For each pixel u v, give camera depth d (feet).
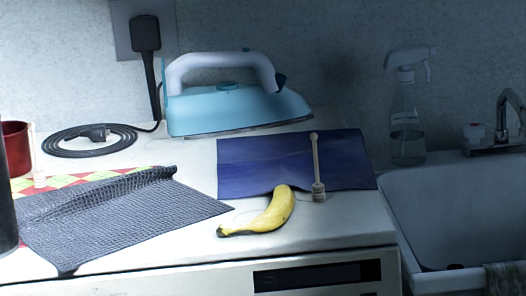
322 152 6.837
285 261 5.837
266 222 5.876
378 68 7.855
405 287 6.961
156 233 5.991
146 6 7.583
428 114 7.985
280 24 7.708
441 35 7.815
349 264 5.865
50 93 7.739
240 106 7.323
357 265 5.869
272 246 5.815
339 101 7.907
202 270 5.817
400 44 7.813
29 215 6.294
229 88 7.344
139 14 7.596
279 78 7.369
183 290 5.843
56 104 7.765
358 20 7.739
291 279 5.866
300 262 5.843
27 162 6.932
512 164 7.728
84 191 6.398
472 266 7.902
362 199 6.236
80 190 6.605
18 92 7.721
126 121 7.839
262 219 5.881
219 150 7.073
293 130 7.323
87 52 7.670
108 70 7.719
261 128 7.372
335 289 5.905
